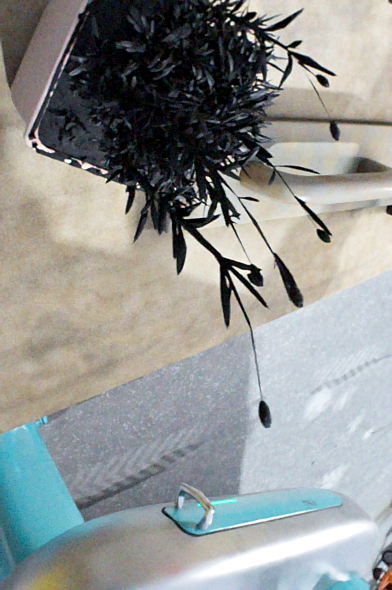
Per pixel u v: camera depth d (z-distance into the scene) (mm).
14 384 389
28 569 319
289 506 460
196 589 323
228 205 154
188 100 178
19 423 412
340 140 438
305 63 150
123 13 197
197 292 454
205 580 330
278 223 468
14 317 359
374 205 517
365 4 390
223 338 508
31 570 316
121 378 454
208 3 170
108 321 412
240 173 392
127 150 184
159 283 423
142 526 349
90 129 217
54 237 346
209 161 162
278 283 513
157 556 326
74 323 393
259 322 528
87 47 190
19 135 296
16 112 287
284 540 408
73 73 180
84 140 220
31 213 327
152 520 360
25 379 393
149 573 312
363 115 458
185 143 168
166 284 428
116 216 366
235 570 352
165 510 379
